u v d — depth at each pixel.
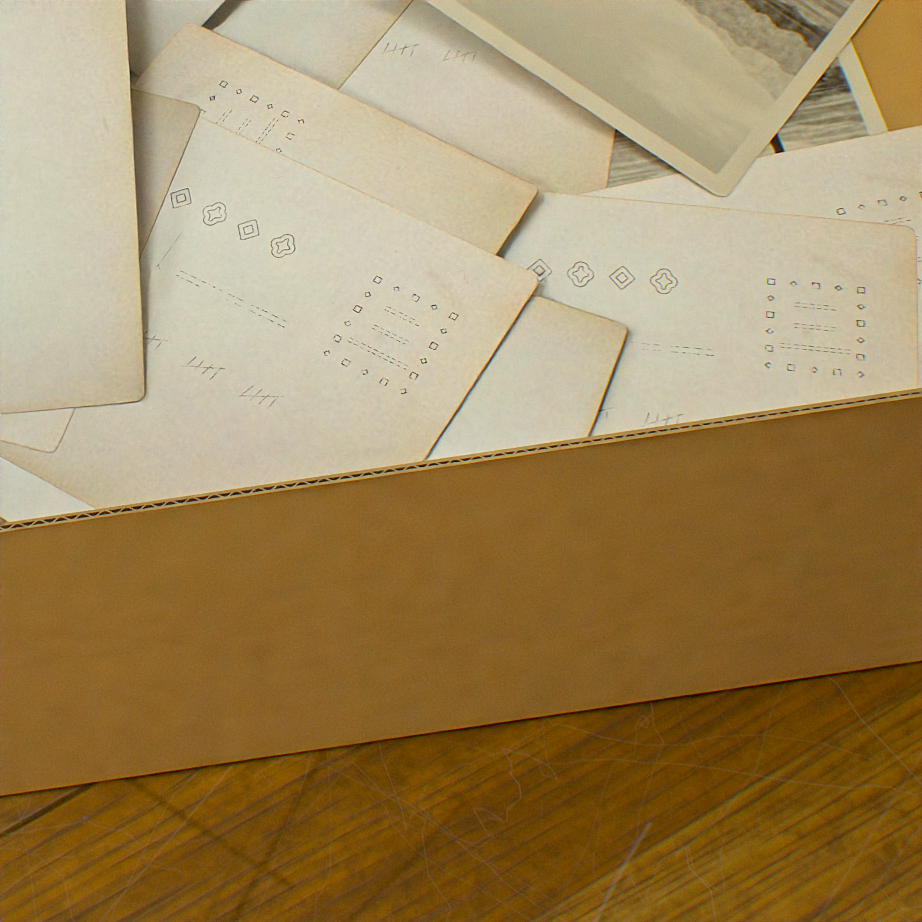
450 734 0.443
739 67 0.518
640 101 0.511
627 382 0.479
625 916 0.421
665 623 0.417
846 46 0.523
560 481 0.373
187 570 0.382
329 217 0.504
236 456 0.475
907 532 0.400
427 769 0.439
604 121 0.517
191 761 0.440
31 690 0.409
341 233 0.501
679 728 0.440
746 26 0.523
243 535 0.375
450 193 0.504
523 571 0.395
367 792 0.438
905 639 0.433
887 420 0.369
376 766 0.441
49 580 0.379
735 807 0.430
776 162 0.506
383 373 0.482
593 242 0.499
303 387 0.482
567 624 0.413
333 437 0.475
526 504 0.377
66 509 0.473
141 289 0.499
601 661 0.426
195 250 0.503
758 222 0.498
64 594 0.383
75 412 0.485
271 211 0.506
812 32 0.524
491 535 0.384
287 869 0.431
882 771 0.432
